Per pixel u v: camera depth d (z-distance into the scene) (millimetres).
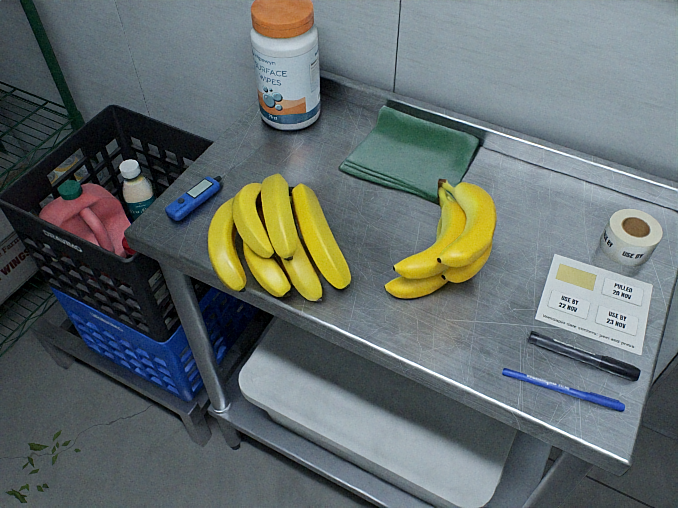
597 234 932
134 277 1093
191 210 960
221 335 1503
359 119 1106
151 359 1370
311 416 1223
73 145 1274
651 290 865
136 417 1676
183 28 1260
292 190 893
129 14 1310
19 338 1653
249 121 1104
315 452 1366
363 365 1290
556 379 780
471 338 819
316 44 991
